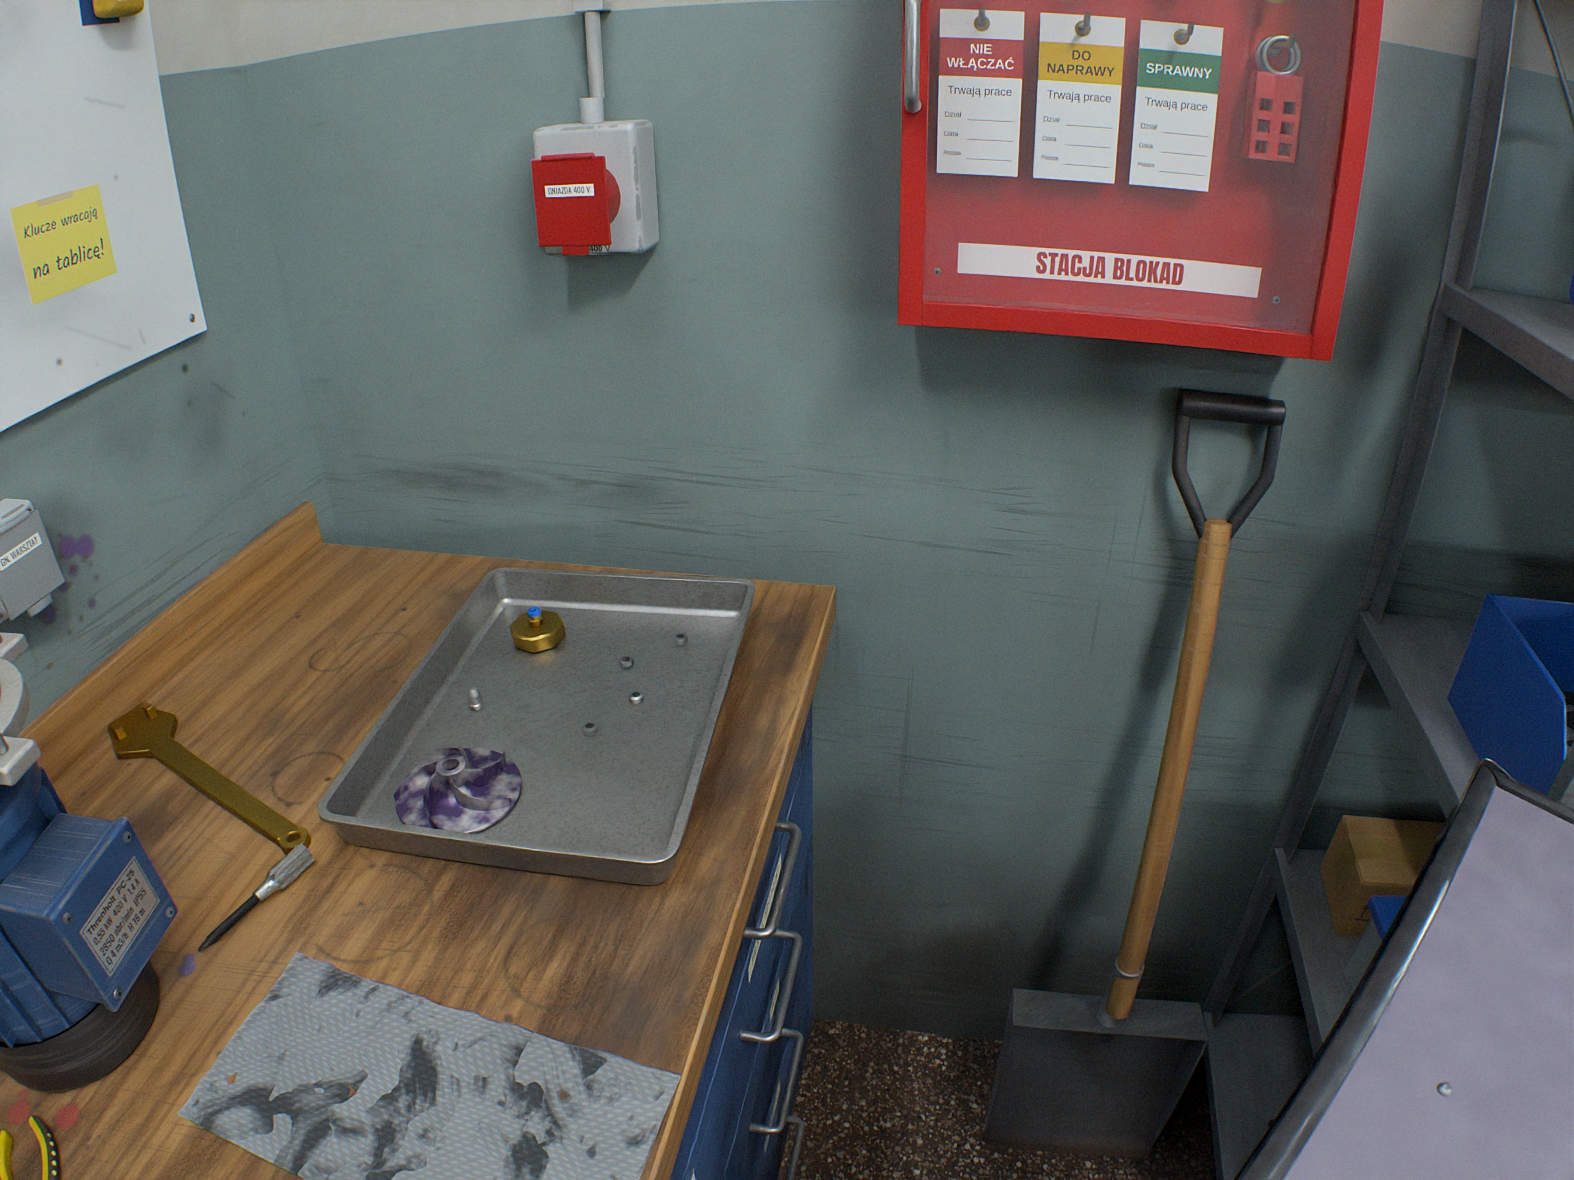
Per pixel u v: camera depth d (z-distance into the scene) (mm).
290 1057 539
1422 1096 350
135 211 796
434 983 602
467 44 875
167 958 602
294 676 916
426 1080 535
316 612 1025
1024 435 981
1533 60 674
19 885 430
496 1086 534
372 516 1204
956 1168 1309
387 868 694
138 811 735
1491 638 763
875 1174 1307
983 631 1111
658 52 851
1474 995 392
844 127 858
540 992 600
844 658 1168
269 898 660
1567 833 477
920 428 1001
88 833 469
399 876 687
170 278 860
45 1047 467
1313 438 913
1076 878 1283
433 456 1137
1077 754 1174
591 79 857
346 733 838
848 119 854
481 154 934
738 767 800
